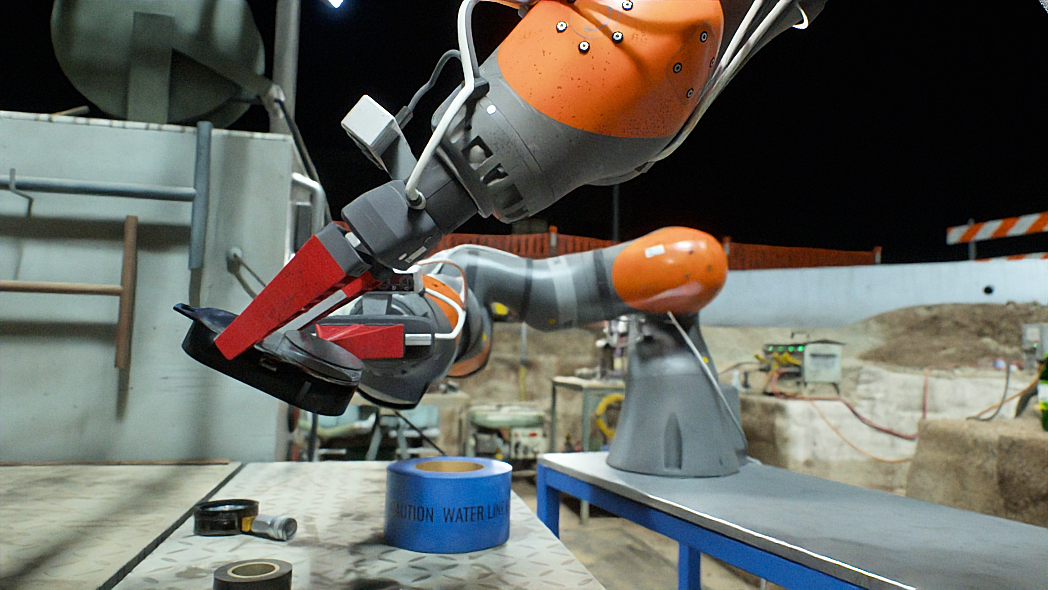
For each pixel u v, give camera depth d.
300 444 6.305
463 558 0.689
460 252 1.227
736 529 0.837
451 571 0.648
